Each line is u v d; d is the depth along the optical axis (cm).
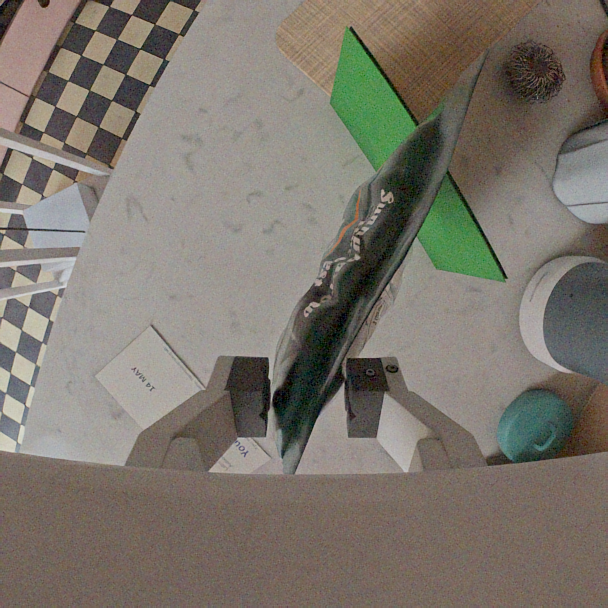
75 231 73.1
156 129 33.6
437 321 39.2
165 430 7.3
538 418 39.6
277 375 11.2
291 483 5.5
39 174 113.9
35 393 38.3
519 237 37.9
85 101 110.1
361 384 9.1
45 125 110.5
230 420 9.0
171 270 36.5
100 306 36.8
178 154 34.3
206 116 33.7
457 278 38.4
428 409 8.2
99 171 98.1
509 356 40.5
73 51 105.8
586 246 38.5
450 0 32.2
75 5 96.6
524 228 37.7
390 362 9.9
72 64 106.8
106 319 37.1
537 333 35.8
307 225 36.5
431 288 38.4
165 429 7.3
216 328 38.0
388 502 5.2
